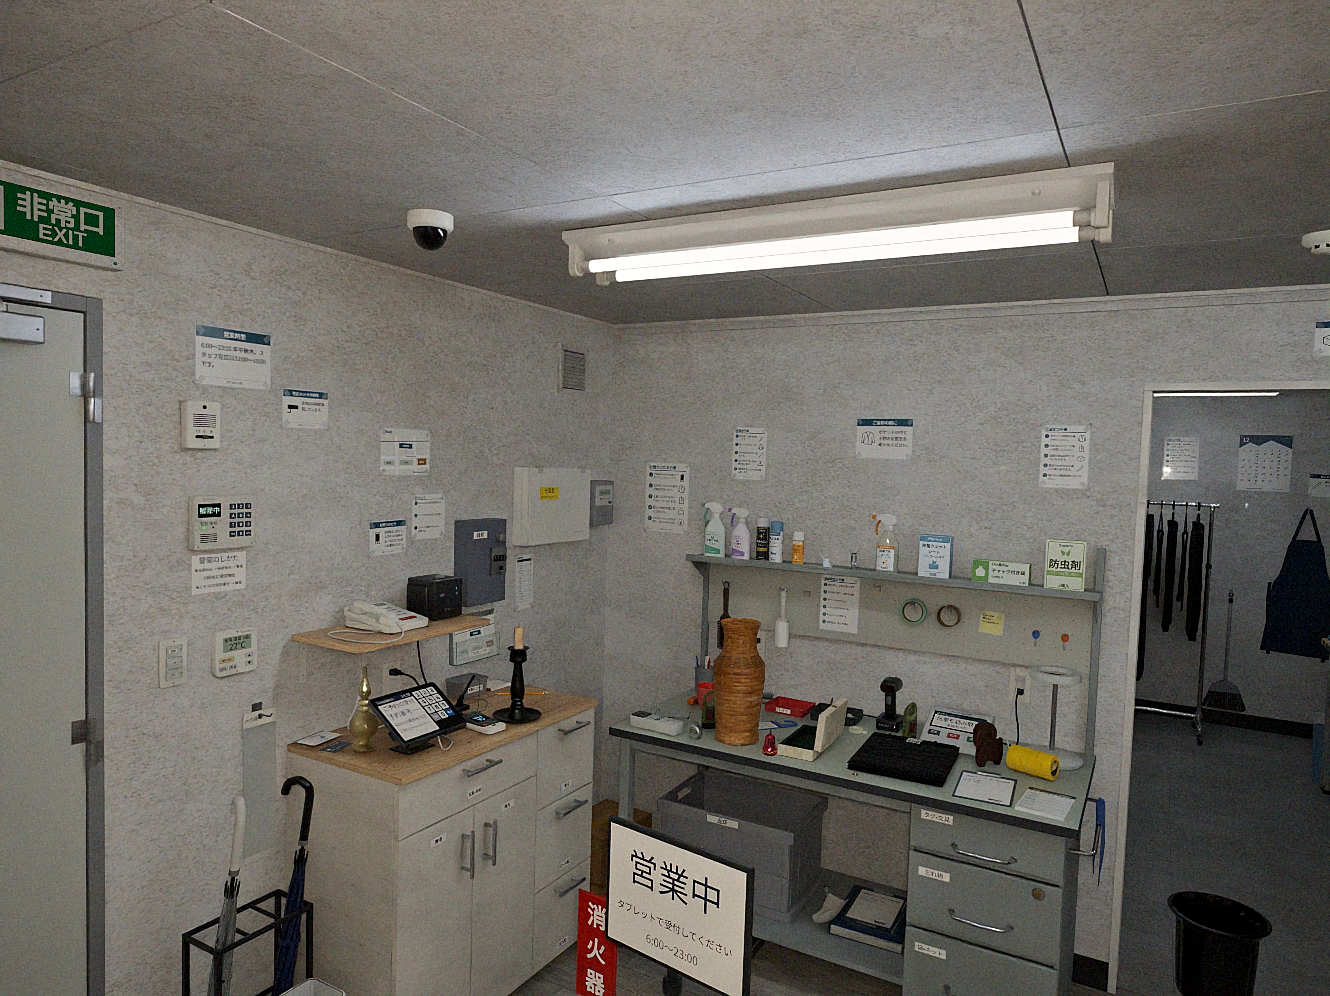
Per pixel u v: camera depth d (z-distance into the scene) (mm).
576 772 3048
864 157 1673
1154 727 6134
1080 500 3005
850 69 1300
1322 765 5003
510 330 3331
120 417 2105
